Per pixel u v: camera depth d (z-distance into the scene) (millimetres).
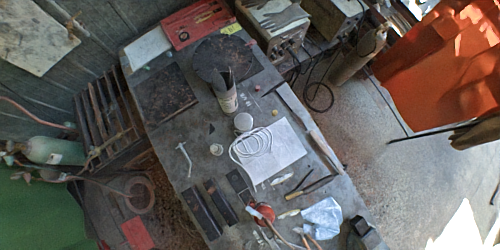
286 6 1048
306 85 1869
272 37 994
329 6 1206
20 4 430
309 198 789
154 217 1585
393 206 1572
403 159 1685
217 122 873
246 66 835
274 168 822
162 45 977
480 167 1612
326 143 846
